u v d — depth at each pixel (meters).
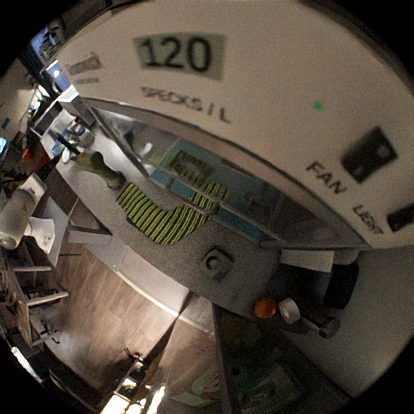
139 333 0.988
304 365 0.194
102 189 0.439
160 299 1.101
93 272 1.124
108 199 0.431
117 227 0.409
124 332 0.974
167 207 0.427
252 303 0.361
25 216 0.154
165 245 0.400
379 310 0.120
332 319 0.224
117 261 1.156
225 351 0.218
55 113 1.081
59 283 1.036
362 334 0.121
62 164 0.471
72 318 0.927
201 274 0.382
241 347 0.559
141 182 0.446
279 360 0.301
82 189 0.439
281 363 0.248
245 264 0.391
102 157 0.303
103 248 1.179
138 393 0.353
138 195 0.430
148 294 1.108
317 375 0.121
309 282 0.333
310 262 0.252
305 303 0.353
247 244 0.405
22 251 0.825
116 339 0.935
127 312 1.044
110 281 1.116
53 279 1.036
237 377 0.217
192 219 0.417
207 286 0.374
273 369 0.238
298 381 0.139
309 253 0.265
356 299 0.234
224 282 0.377
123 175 0.434
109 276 1.128
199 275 0.382
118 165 0.462
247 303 0.361
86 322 0.947
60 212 0.562
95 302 1.038
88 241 0.893
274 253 0.398
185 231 0.408
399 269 0.119
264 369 0.310
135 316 1.039
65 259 1.128
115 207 0.424
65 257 1.134
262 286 0.374
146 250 0.395
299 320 0.337
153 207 0.417
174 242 0.399
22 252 0.815
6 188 1.119
